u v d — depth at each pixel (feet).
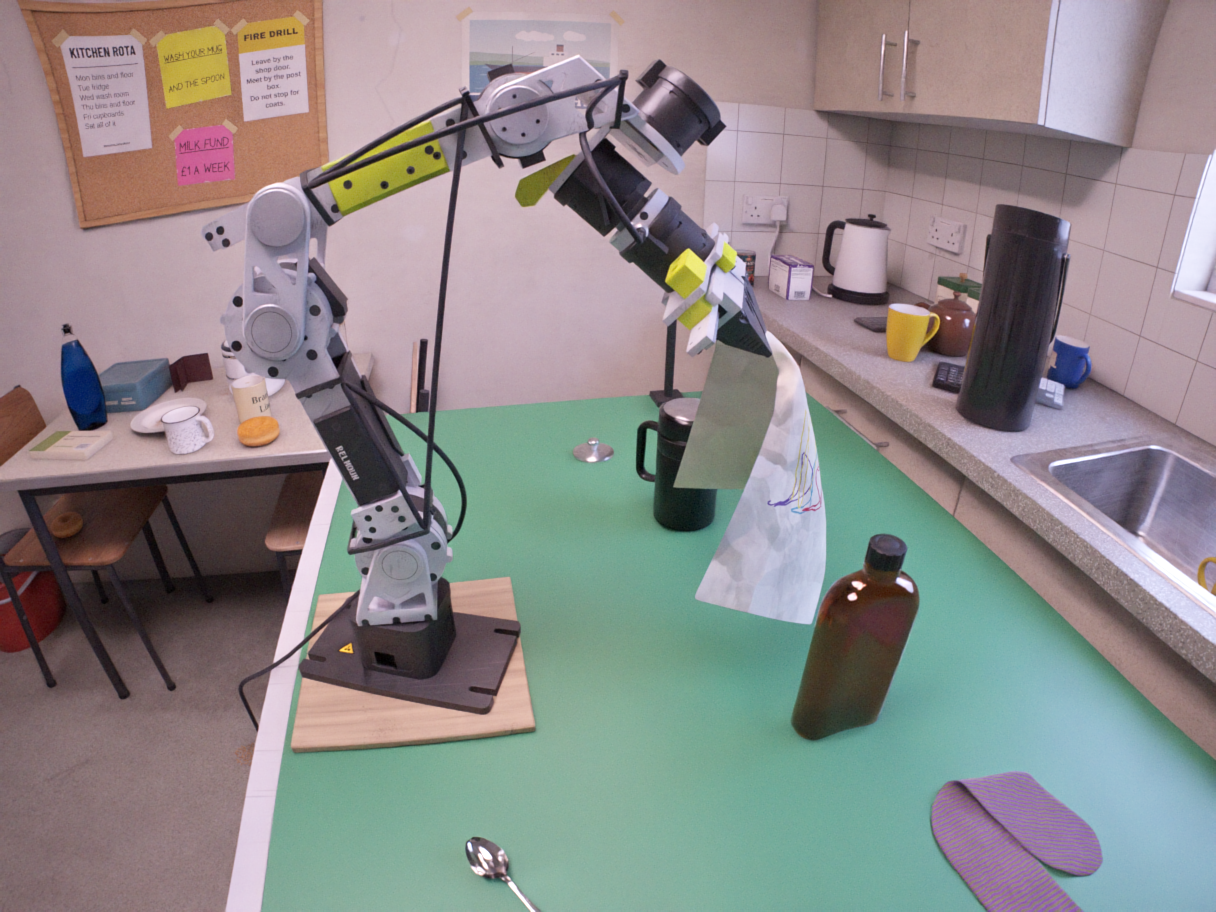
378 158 1.242
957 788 1.672
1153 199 3.445
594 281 6.268
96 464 3.935
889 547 1.636
